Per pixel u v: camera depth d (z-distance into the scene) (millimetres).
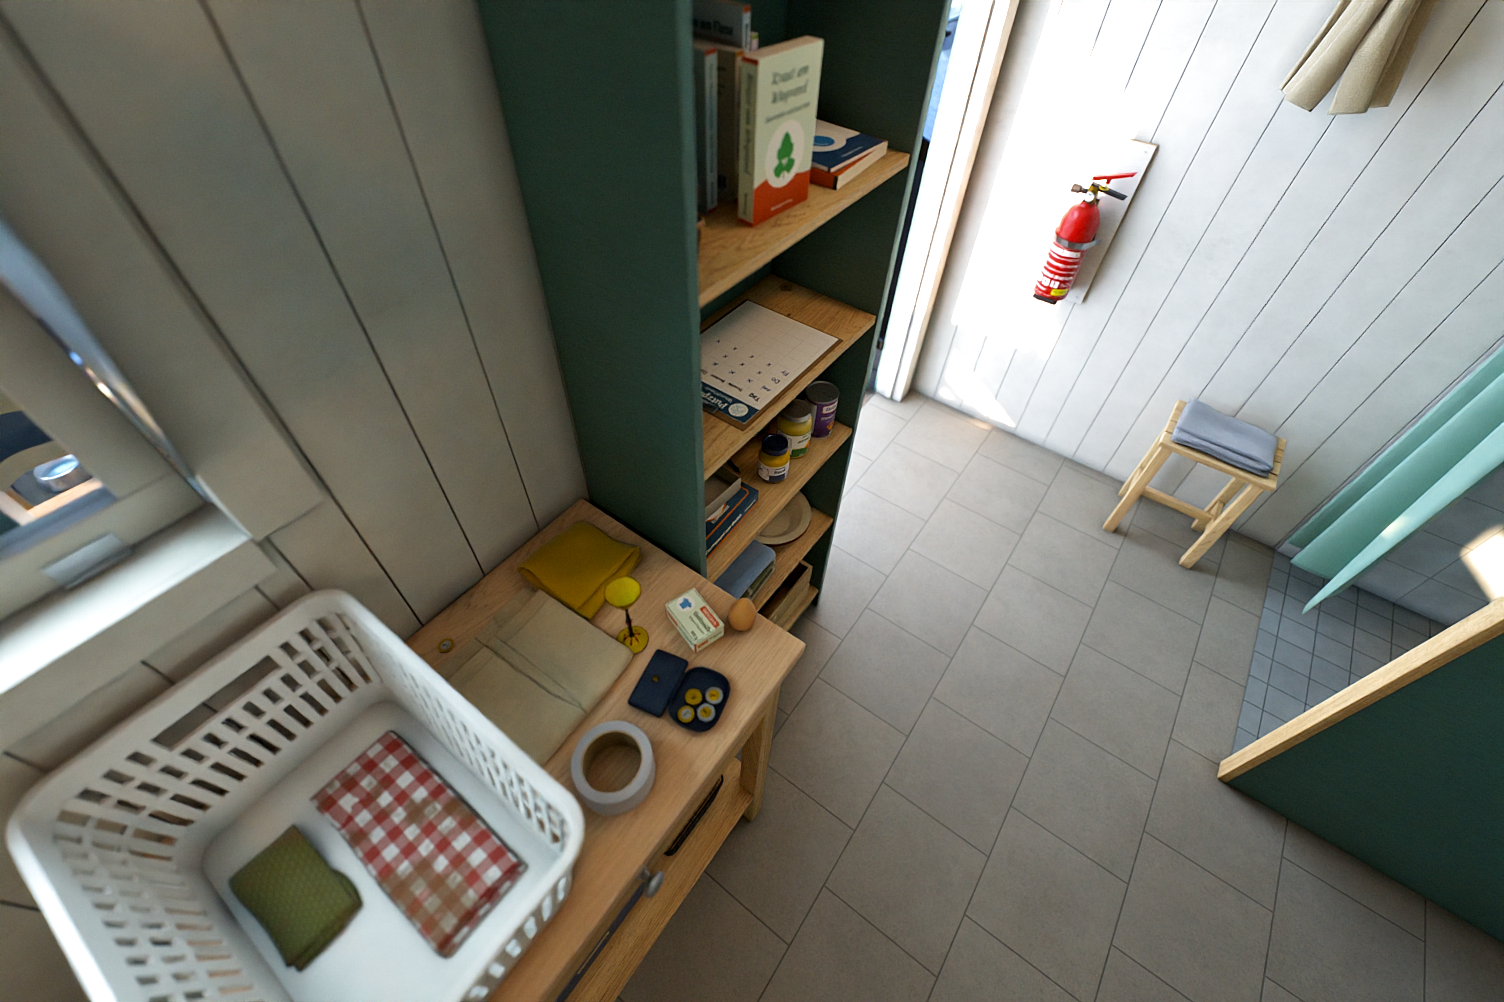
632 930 1294
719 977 1421
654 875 843
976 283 2341
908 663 1937
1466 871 1445
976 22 1774
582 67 610
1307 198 1666
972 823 1645
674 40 535
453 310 786
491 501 999
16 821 607
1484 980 1454
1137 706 1866
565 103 650
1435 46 1396
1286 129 1613
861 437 2595
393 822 800
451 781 841
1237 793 1711
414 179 675
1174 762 1761
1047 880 1564
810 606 2061
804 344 1175
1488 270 1549
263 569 727
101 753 658
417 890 752
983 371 2541
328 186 613
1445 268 1591
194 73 501
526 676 946
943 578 2147
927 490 2411
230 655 726
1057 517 2339
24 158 442
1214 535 2069
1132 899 1542
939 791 1695
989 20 1754
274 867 748
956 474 2471
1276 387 1966
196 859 767
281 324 636
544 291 882
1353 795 1505
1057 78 1831
